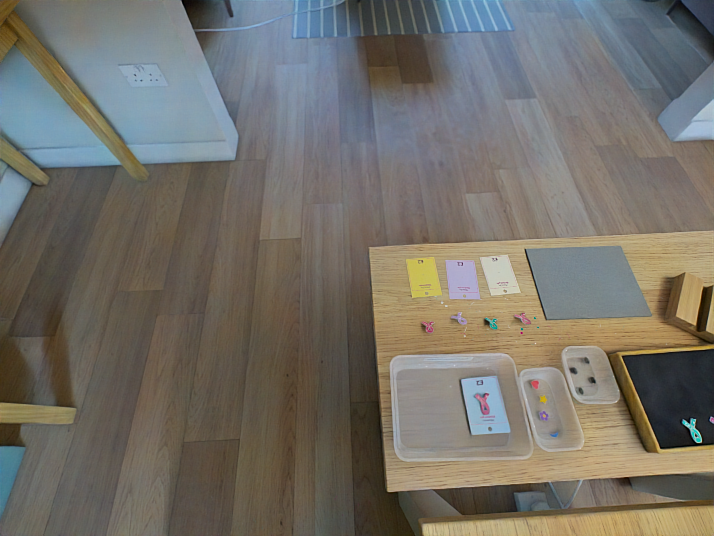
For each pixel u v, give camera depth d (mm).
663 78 1954
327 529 1000
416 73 1986
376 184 1602
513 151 1696
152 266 1407
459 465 431
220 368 1216
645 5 2314
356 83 1947
